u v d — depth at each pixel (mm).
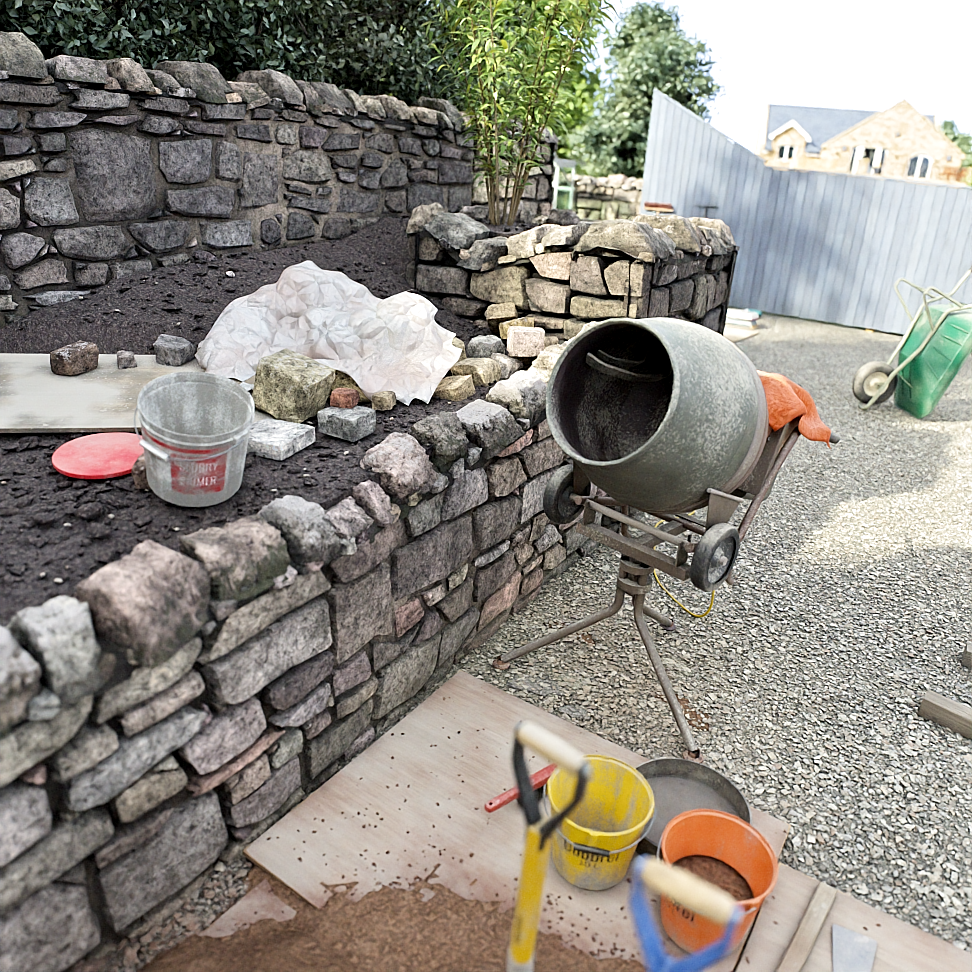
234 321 2952
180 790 1836
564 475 2595
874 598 3424
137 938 1756
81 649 1487
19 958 1489
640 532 3932
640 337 2466
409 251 4013
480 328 3867
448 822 2102
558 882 1938
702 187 10834
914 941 1812
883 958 1768
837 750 2464
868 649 3028
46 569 1781
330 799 2155
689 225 3726
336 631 2169
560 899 1891
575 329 3571
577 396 2480
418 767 2290
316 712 2152
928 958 1770
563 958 1736
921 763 2421
